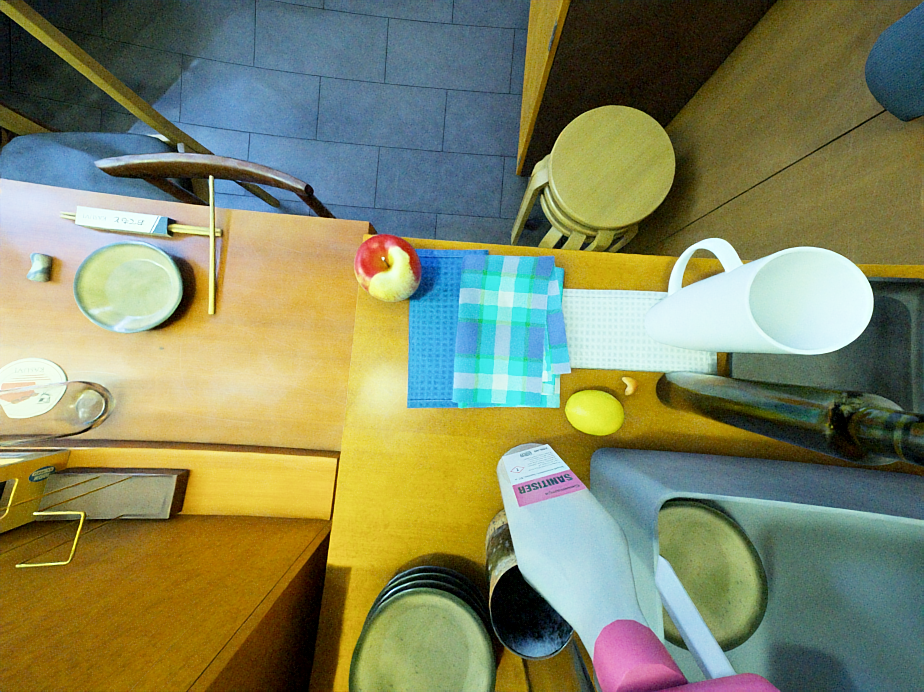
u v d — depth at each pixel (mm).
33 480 407
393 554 343
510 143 1257
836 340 217
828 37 528
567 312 356
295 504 427
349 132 1263
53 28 649
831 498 243
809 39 554
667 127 892
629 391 344
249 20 1291
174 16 1291
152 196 783
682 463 299
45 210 482
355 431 351
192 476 430
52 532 384
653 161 707
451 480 347
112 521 412
